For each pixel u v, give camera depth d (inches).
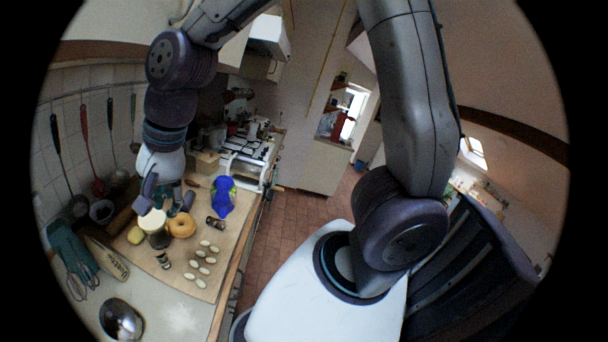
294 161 88.15
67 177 6.09
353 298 6.34
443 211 4.42
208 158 28.82
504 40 15.35
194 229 16.70
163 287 9.91
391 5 2.90
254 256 51.80
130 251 10.31
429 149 4.07
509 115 34.61
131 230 11.70
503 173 61.46
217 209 21.24
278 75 64.86
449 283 4.27
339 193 111.48
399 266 5.64
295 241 64.12
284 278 6.73
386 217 5.01
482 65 33.96
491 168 75.53
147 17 5.18
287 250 58.74
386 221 4.90
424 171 4.35
